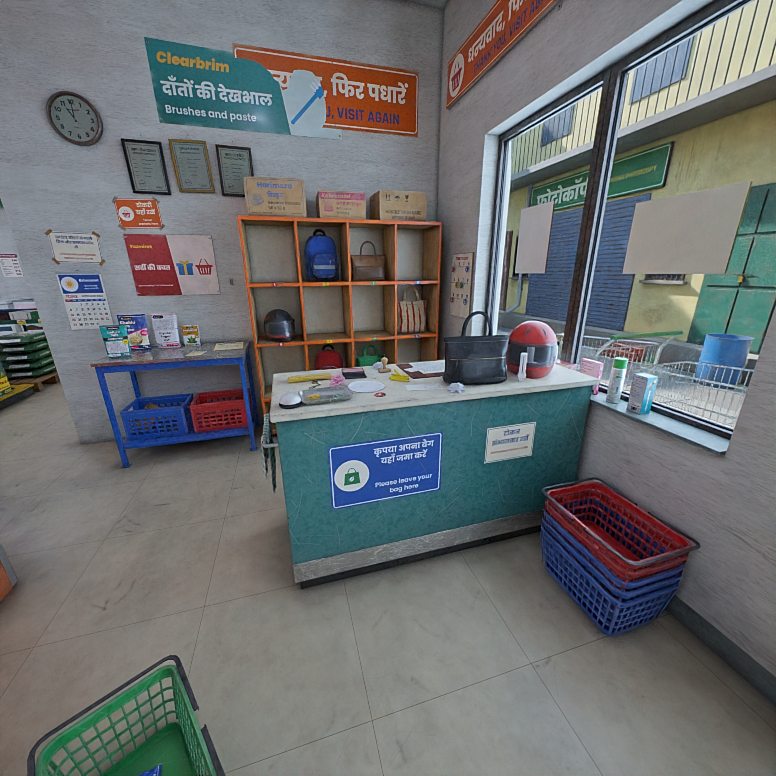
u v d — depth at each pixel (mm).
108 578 1650
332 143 2807
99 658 1307
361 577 1645
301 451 1356
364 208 2715
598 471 1741
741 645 1225
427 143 3004
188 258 2762
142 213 2598
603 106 1644
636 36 1392
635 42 1428
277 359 3196
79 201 2480
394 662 1286
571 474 1827
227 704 1165
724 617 1267
